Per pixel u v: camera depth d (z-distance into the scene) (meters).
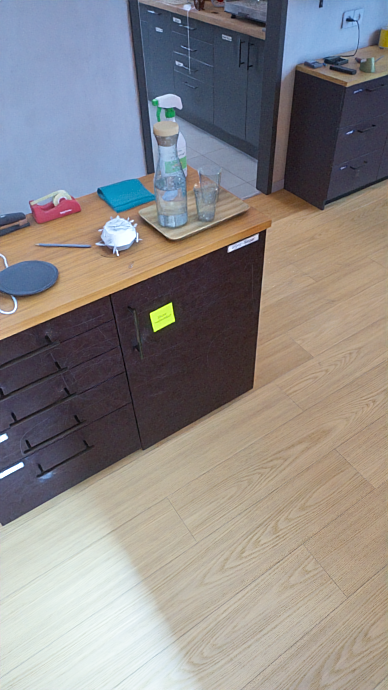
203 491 1.789
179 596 1.534
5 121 2.152
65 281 1.261
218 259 1.436
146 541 1.664
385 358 2.230
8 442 1.393
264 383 2.149
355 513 1.708
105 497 1.786
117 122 2.449
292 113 3.047
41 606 1.528
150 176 1.674
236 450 1.909
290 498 1.757
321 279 2.667
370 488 1.773
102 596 1.543
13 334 1.178
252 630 1.459
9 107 2.128
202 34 3.570
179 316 1.490
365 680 1.360
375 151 3.102
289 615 1.484
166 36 3.968
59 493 1.691
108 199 1.543
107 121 2.416
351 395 2.084
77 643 1.451
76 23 2.081
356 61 2.864
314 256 2.824
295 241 2.943
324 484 1.791
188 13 3.544
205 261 1.409
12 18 1.942
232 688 1.358
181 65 3.960
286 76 2.870
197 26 3.580
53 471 1.596
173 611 1.504
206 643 1.439
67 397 1.362
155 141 4.096
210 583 1.559
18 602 1.539
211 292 1.508
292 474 1.825
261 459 1.876
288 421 1.999
